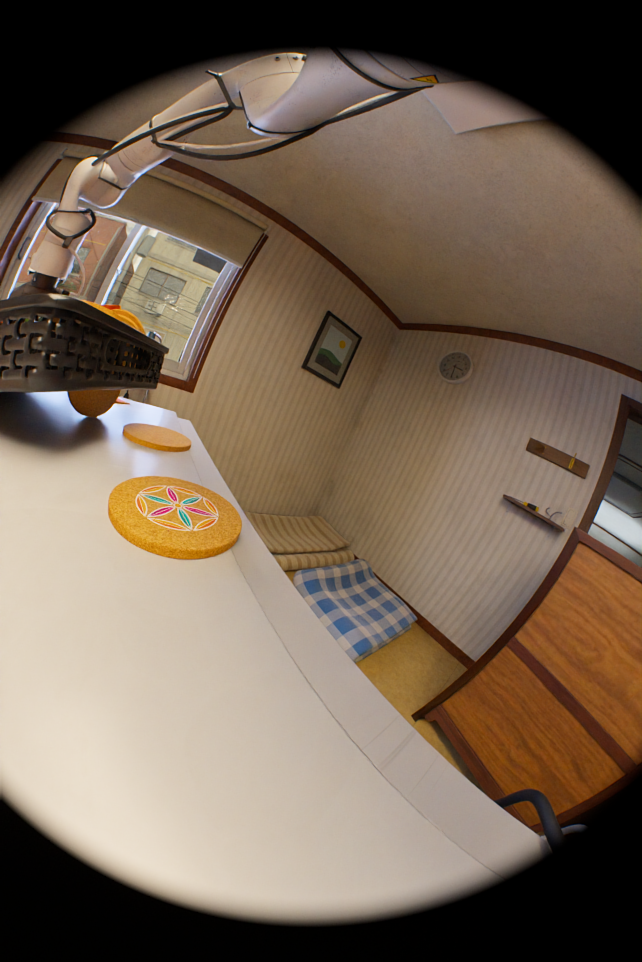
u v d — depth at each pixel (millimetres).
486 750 439
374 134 294
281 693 71
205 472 254
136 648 62
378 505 2023
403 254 1058
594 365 781
